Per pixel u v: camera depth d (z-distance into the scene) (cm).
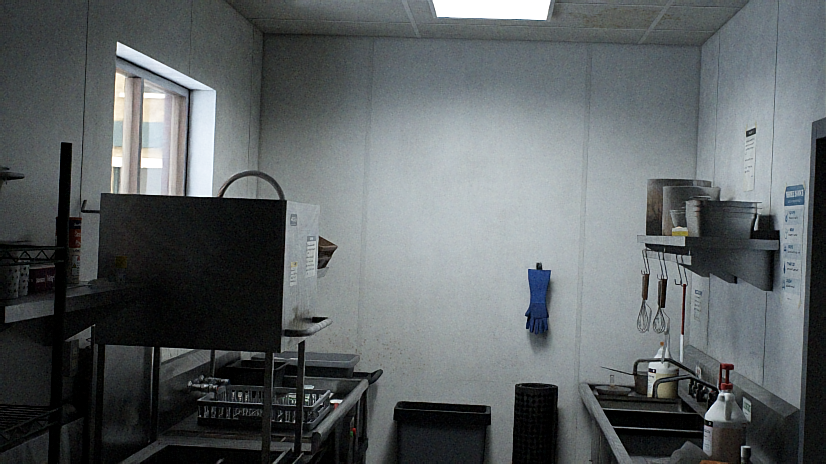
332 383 581.2
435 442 603.0
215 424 476.3
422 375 633.3
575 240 627.0
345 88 636.9
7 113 315.2
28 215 332.0
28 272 284.4
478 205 631.1
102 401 369.1
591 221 626.4
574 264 627.0
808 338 381.4
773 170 445.1
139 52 426.2
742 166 502.9
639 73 624.5
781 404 409.8
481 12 544.6
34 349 340.2
